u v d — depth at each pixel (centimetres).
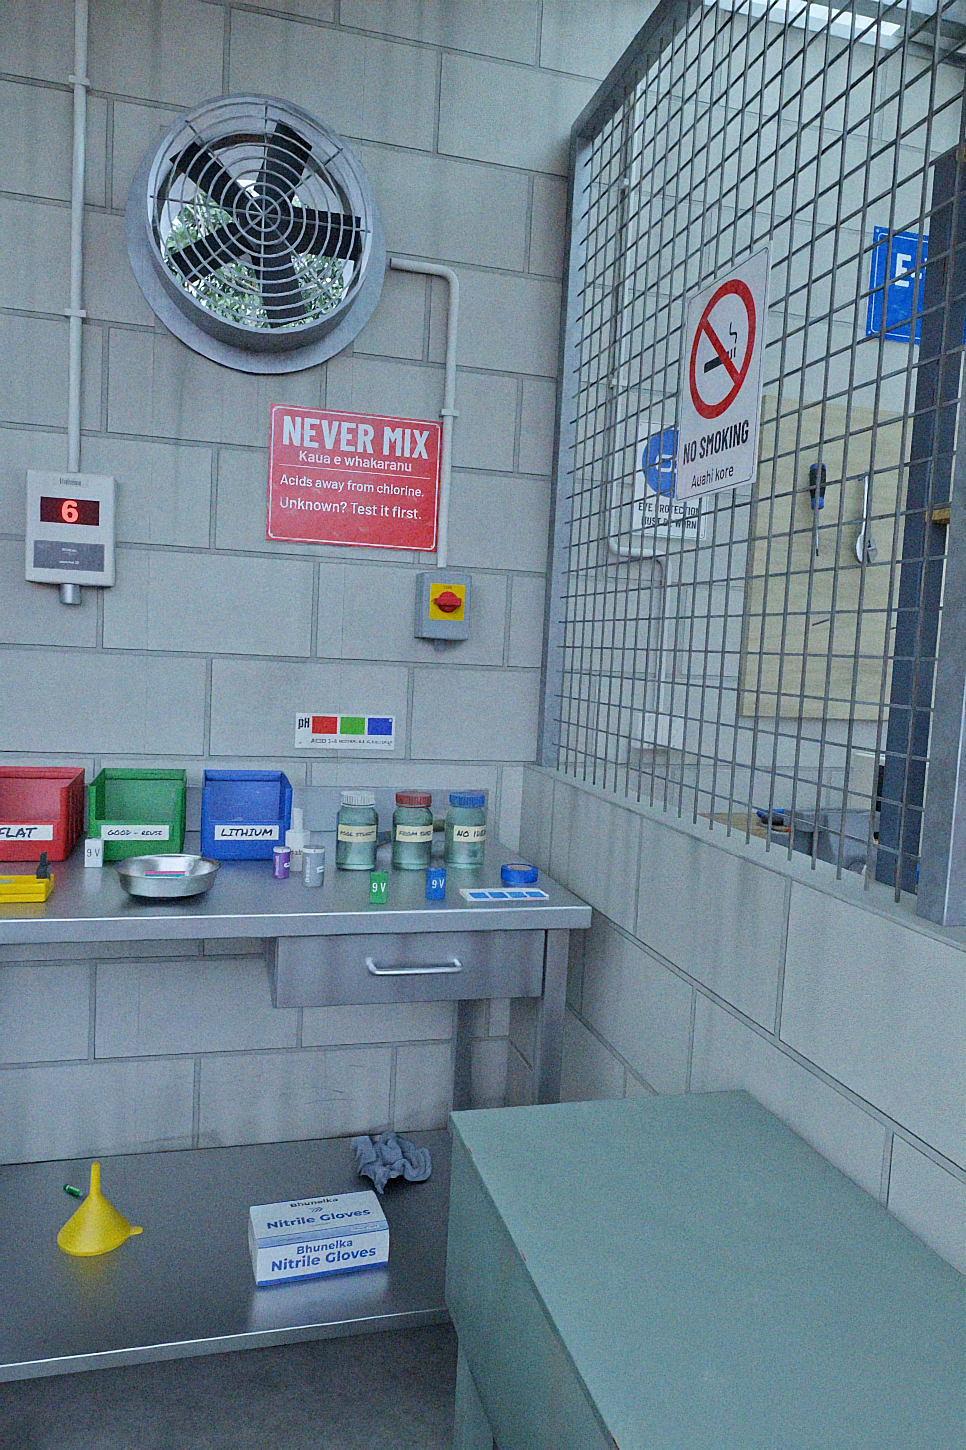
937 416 98.1
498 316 200.0
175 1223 170.4
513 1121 106.4
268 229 173.2
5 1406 157.2
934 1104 90.2
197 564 189.2
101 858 158.1
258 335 176.6
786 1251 85.3
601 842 167.2
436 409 198.4
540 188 199.8
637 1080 151.0
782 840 153.8
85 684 185.9
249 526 191.1
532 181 199.3
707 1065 130.4
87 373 181.3
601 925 166.2
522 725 209.1
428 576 193.1
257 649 193.5
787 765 226.4
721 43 207.0
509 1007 214.0
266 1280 155.1
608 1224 88.0
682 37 204.7
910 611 109.7
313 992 142.3
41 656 183.5
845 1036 102.8
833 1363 71.9
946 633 93.8
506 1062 215.0
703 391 140.1
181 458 186.8
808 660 222.7
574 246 197.6
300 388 191.2
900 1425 66.3
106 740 187.8
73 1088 191.9
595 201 190.4
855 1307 78.3
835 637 224.0
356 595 197.6
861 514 222.9
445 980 147.3
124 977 192.6
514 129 197.4
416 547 199.3
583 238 197.9
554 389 204.3
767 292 124.7
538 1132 104.2
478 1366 95.7
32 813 180.2
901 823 101.5
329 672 197.6
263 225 173.3
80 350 179.3
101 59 177.3
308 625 195.7
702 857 133.3
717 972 128.6
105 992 191.9
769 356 216.2
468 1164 101.2
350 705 199.2
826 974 106.2
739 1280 81.0
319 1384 165.1
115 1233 163.7
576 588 193.6
